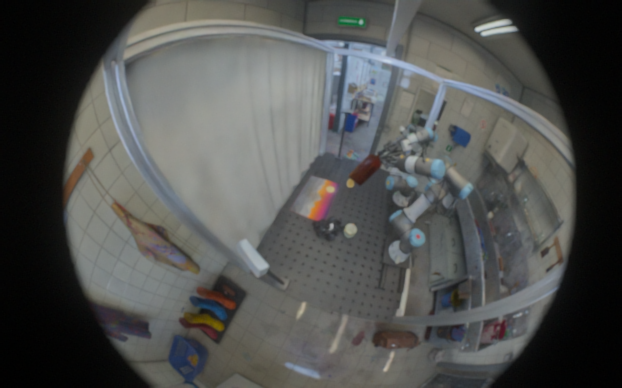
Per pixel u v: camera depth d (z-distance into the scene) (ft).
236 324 3.172
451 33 1.419
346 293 2.041
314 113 3.161
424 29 1.917
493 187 3.367
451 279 3.353
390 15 2.044
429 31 1.878
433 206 6.638
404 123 5.004
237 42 0.733
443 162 1.169
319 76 2.592
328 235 2.645
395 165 1.721
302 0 2.146
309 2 2.316
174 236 2.177
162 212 1.933
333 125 11.803
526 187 1.445
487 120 2.810
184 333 2.037
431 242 5.509
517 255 1.311
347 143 11.113
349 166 4.231
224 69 0.824
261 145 1.894
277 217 2.938
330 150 10.194
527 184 1.394
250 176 1.850
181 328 1.994
